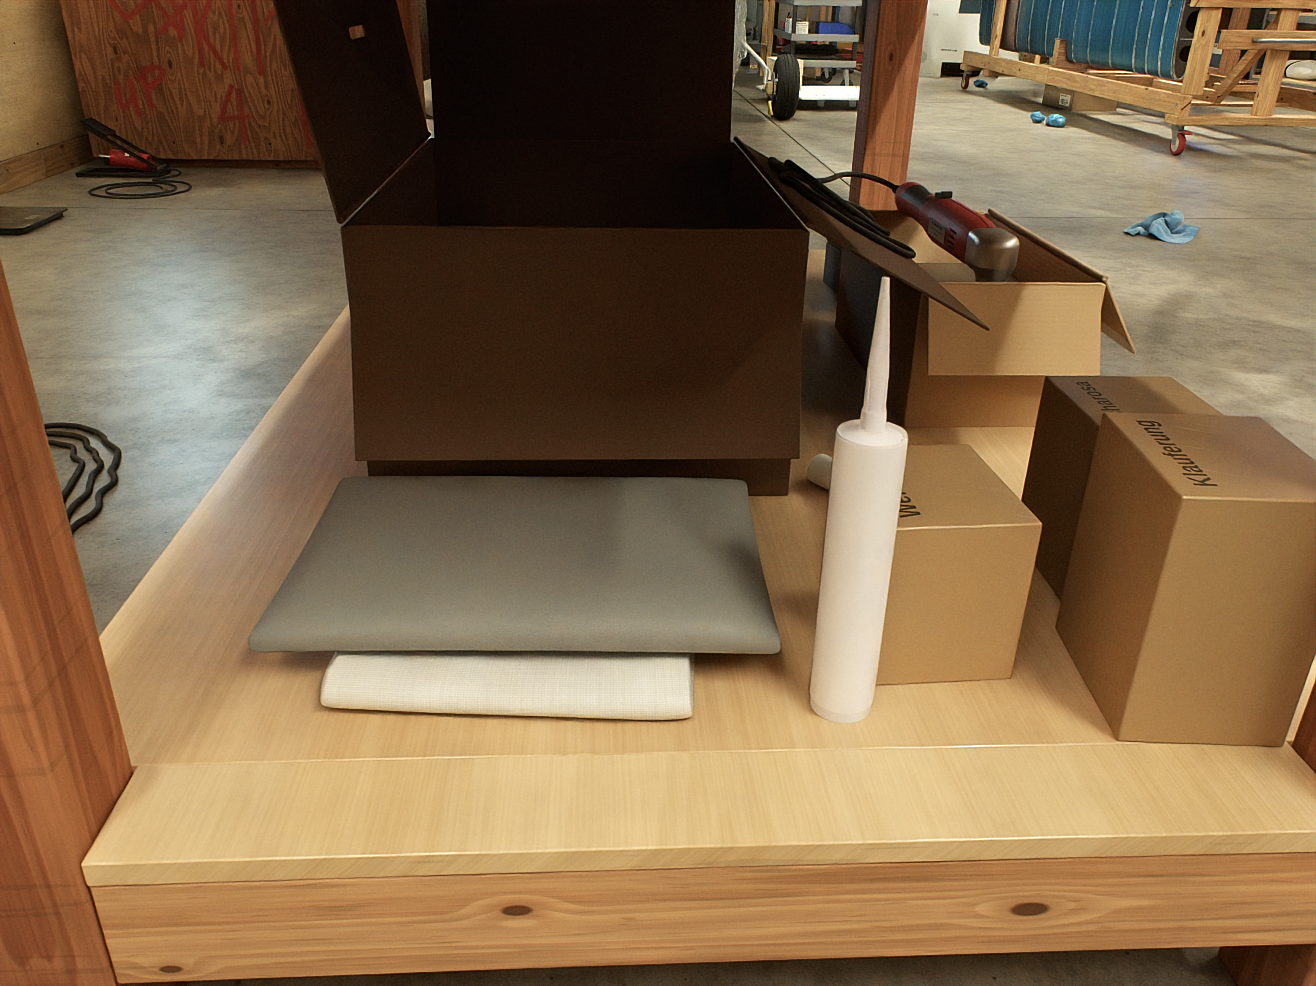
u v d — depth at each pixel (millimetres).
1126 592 765
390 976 840
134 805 695
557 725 778
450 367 998
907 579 787
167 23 3885
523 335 999
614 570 856
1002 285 1235
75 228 3160
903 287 1306
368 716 782
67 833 640
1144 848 695
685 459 1023
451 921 690
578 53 1486
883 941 722
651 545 895
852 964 859
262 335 2288
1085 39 6048
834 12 7914
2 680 588
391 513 939
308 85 951
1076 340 1243
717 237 1000
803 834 684
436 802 703
